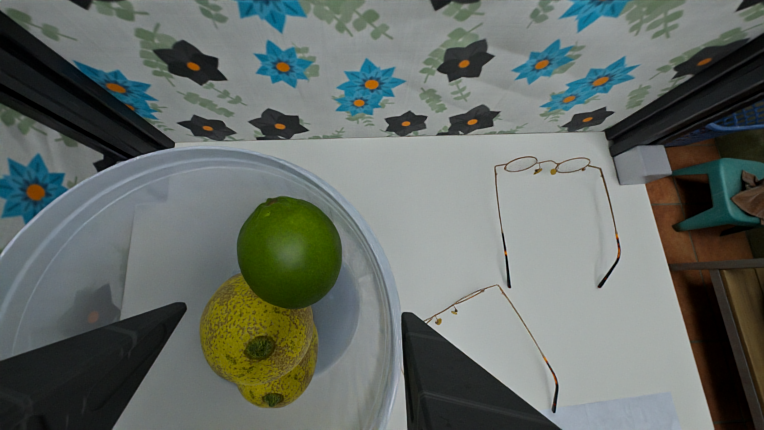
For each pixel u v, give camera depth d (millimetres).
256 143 359
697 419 313
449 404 57
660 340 330
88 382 64
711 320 1200
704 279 1239
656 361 325
